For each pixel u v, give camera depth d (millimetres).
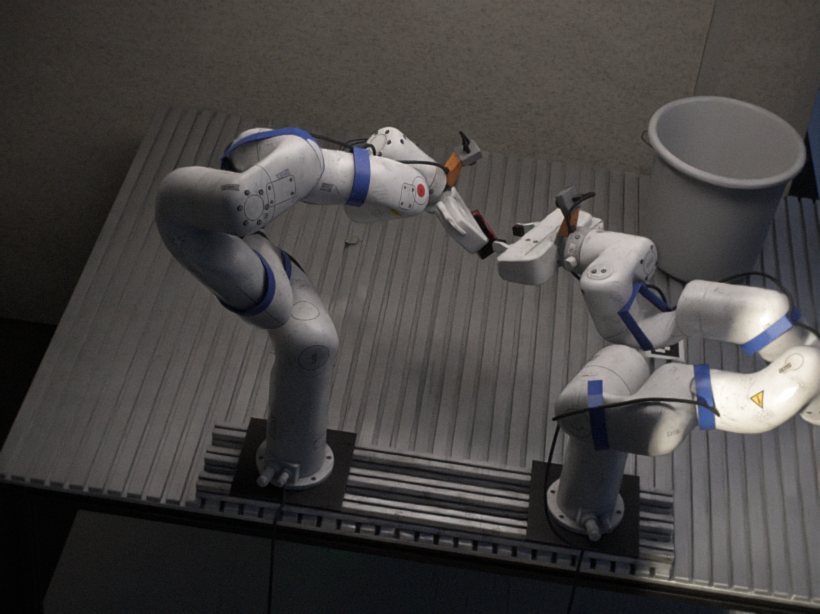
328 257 3139
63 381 2777
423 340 2955
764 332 2328
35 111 3653
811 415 2321
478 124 3560
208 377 2821
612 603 3192
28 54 3563
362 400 2831
